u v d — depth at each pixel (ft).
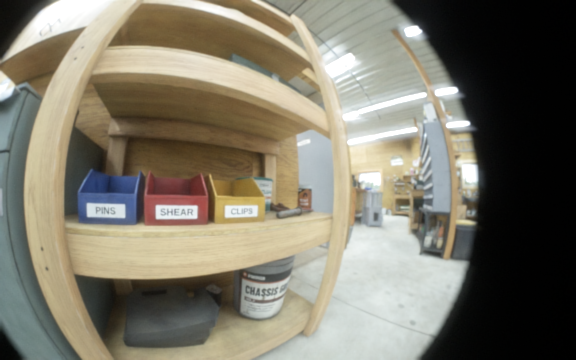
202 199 1.091
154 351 0.980
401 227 6.073
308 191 1.860
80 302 0.554
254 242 1.086
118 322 1.258
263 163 2.954
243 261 1.053
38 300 0.342
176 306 1.437
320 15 2.666
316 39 4.319
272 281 1.585
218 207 1.151
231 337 1.344
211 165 2.616
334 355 0.898
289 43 1.365
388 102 6.141
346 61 4.768
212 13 0.925
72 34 0.659
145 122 1.937
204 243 0.940
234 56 1.371
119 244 0.739
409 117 5.969
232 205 1.188
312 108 1.408
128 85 1.138
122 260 0.741
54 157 0.473
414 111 4.783
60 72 0.392
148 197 0.944
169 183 1.702
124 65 0.684
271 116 1.902
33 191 0.409
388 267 2.511
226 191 1.966
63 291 0.458
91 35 0.421
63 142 0.528
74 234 0.620
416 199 5.544
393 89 4.591
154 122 1.990
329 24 2.967
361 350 0.727
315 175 6.121
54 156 0.473
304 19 3.290
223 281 2.732
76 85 0.480
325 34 3.725
